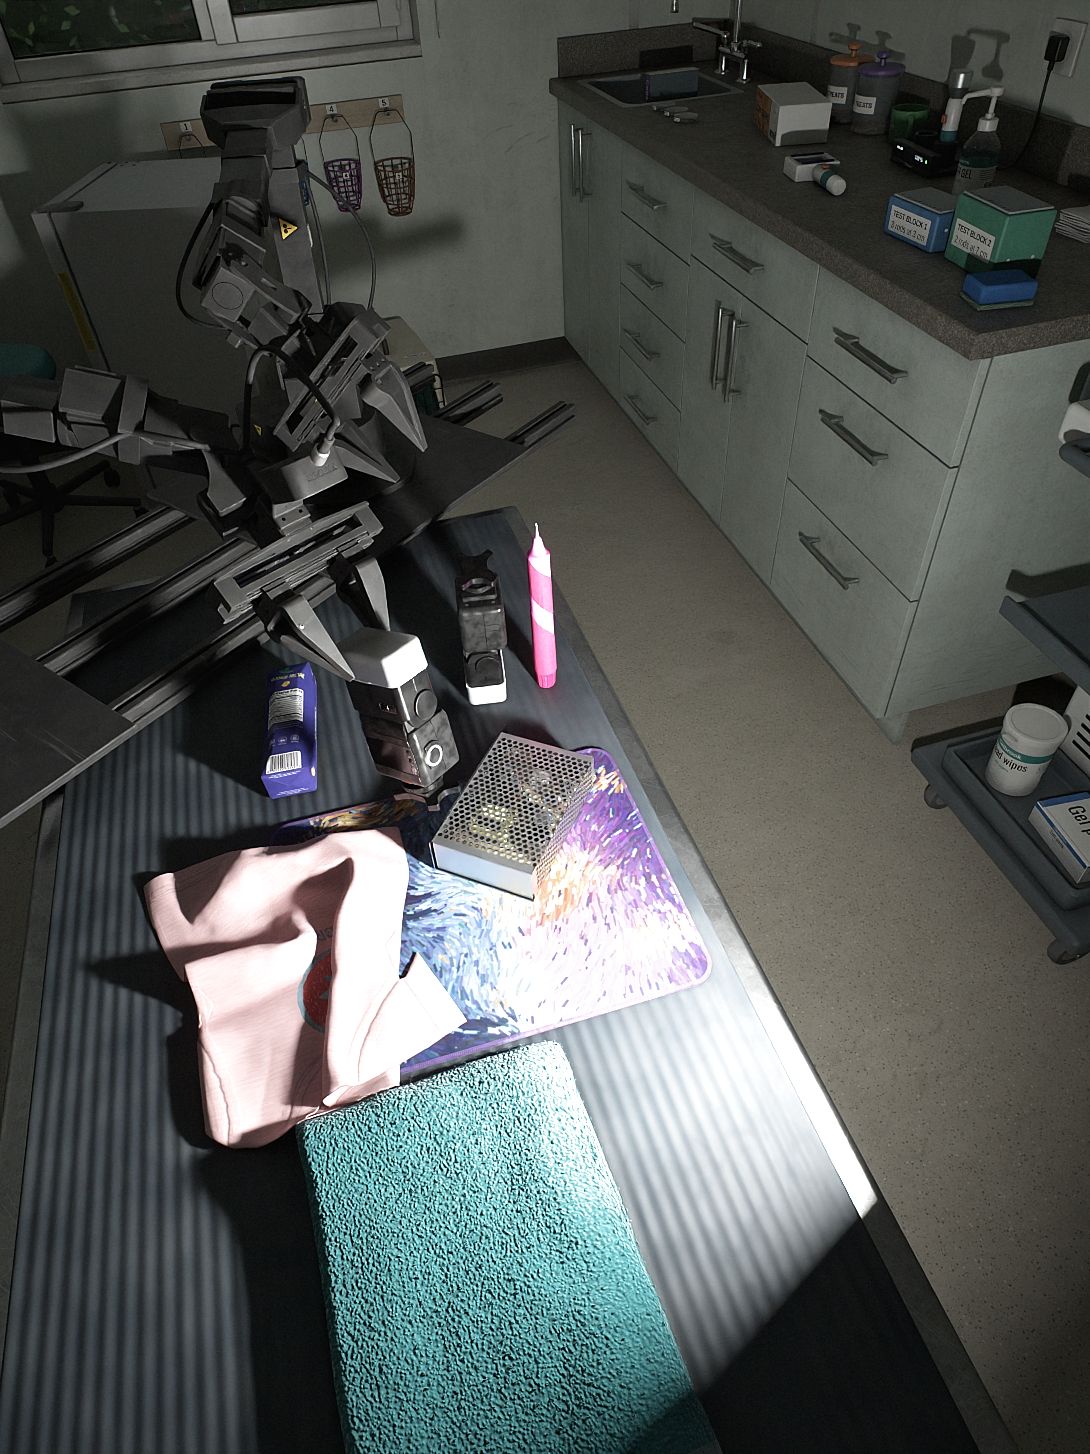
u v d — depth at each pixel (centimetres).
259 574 72.8
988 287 139.8
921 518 162.7
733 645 228.5
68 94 258.0
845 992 160.5
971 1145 141.3
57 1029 73.0
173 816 88.4
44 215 228.0
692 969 73.5
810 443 192.9
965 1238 132.3
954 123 188.0
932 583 169.8
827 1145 64.2
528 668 101.2
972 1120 144.0
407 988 73.1
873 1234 60.1
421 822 85.9
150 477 279.9
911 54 218.0
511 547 118.3
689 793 194.9
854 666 197.1
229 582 67.6
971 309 142.6
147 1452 53.4
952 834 183.6
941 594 172.6
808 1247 59.3
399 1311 55.8
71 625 112.1
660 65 292.1
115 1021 73.3
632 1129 65.2
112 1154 65.8
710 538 262.6
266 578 69.2
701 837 186.3
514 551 117.6
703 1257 59.2
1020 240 145.4
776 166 204.5
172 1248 61.2
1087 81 175.3
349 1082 66.5
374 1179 61.2
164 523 122.9
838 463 184.4
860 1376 54.3
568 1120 63.8
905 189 187.7
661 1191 62.1
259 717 97.8
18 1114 68.7
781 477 208.5
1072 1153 139.7
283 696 94.1
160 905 80.4
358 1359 54.1
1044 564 175.2
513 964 74.7
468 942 76.4
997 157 172.3
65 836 87.3
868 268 157.4
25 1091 70.0
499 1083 64.7
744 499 229.6
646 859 81.5
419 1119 63.2
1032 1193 136.1
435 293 321.9
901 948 166.1
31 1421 54.8
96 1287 59.7
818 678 218.3
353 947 74.8
